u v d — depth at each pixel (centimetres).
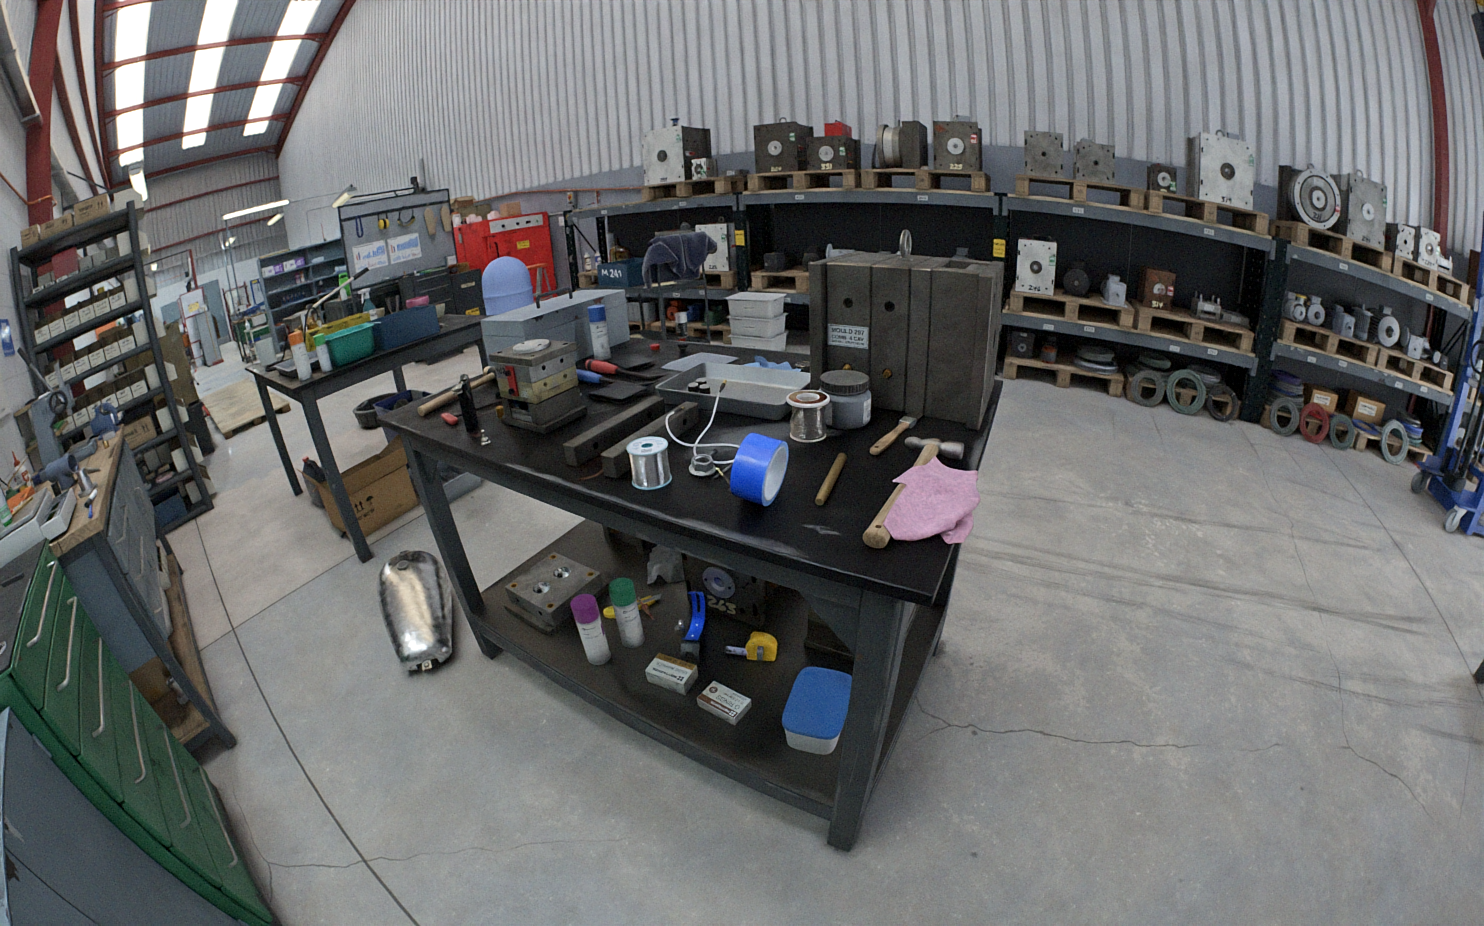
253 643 153.9
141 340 197.1
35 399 107.8
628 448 84.6
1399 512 159.6
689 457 94.5
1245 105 245.4
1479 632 66.6
